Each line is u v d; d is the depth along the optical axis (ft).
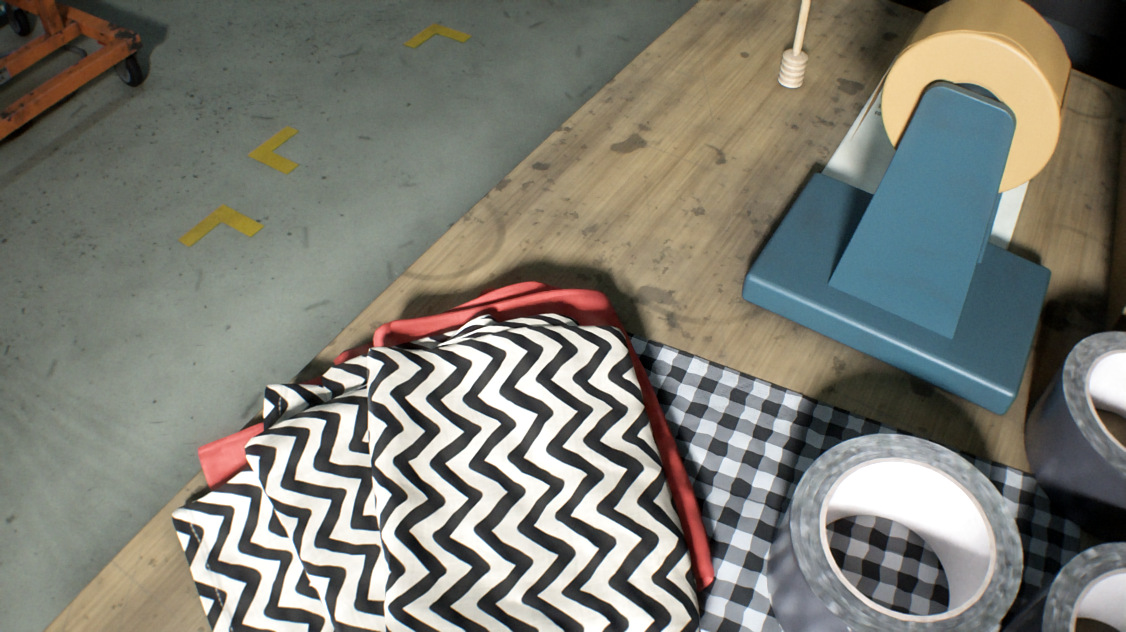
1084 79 2.349
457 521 1.256
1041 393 1.569
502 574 1.194
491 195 1.913
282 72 6.937
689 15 2.469
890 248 1.512
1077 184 2.006
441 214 5.782
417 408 1.370
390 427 1.329
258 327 5.092
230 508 1.341
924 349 1.545
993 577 1.139
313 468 1.326
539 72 6.949
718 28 2.424
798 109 2.163
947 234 1.426
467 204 5.853
